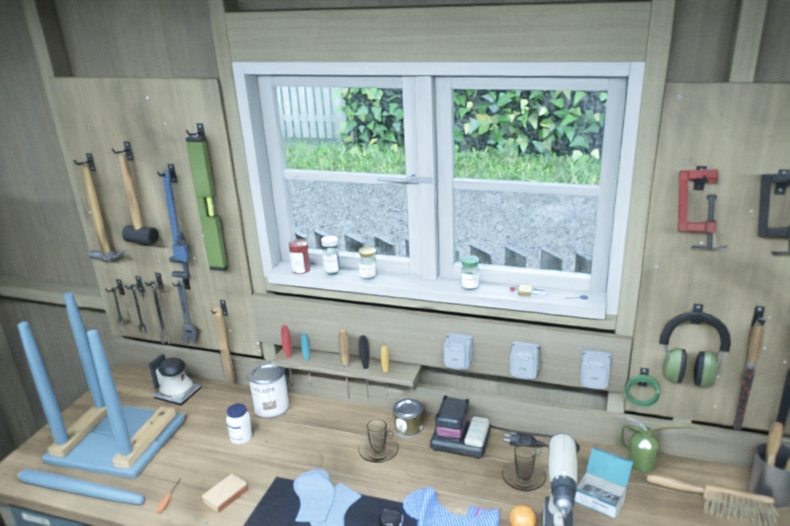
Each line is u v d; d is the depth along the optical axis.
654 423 1.752
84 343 1.908
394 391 1.978
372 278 1.861
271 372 2.001
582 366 1.684
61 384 2.599
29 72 2.004
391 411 2.003
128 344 2.249
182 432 1.960
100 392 1.985
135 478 1.794
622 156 1.505
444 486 1.714
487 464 1.779
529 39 1.459
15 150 2.153
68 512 1.707
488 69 1.514
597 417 1.798
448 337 1.809
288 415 2.009
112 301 2.195
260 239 1.916
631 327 1.677
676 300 1.597
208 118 1.782
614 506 1.577
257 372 2.005
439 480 1.734
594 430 1.819
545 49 1.458
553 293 1.731
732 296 1.551
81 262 2.280
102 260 2.129
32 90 2.029
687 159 1.453
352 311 1.897
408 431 1.881
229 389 2.145
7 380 2.621
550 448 1.500
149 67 1.866
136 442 1.852
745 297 1.543
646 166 1.498
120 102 1.847
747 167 1.423
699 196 1.478
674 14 1.415
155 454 1.873
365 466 1.794
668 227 1.529
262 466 1.813
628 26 1.389
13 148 2.152
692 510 1.603
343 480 1.750
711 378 1.595
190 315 2.112
